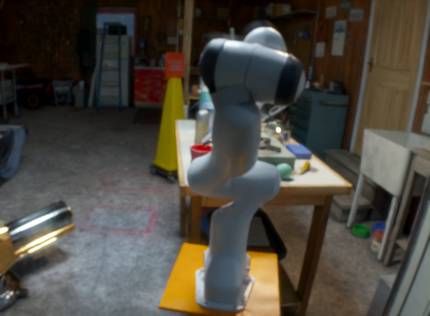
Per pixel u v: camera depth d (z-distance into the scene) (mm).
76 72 7459
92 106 7311
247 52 617
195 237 1332
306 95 3846
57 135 4816
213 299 887
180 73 3322
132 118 6278
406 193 2035
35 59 7098
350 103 3735
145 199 2991
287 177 1311
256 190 850
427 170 1822
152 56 7660
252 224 1758
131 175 3513
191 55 7809
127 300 1746
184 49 3558
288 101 633
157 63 7740
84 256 2080
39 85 6672
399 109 2872
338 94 3844
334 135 3857
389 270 2173
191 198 1295
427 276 1061
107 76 6965
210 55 629
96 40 7153
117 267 2017
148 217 2679
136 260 2112
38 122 5571
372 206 2817
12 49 6941
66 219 1868
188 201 3029
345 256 2332
